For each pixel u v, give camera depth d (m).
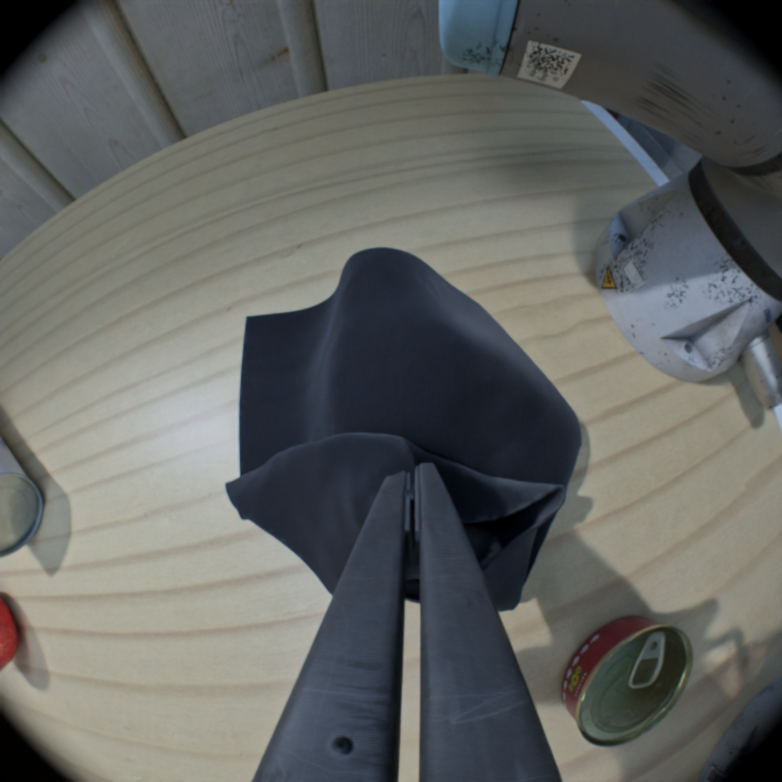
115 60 0.131
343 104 0.237
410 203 0.203
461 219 0.200
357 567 0.060
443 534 0.068
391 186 0.207
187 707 0.127
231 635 0.142
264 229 0.200
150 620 0.141
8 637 0.109
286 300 0.186
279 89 0.227
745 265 0.099
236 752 0.120
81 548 0.150
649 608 0.140
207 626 0.142
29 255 0.213
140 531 0.154
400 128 0.225
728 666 0.121
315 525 0.112
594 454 0.163
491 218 0.200
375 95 0.240
